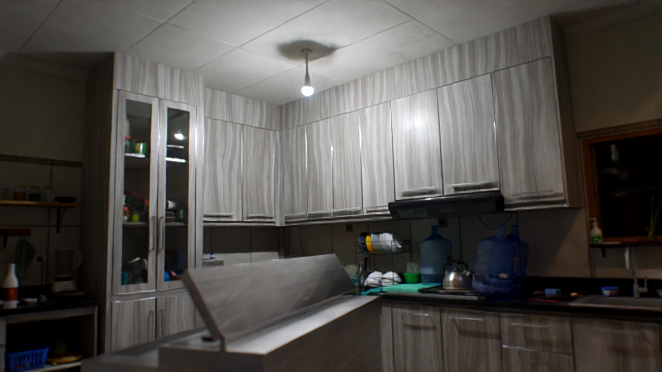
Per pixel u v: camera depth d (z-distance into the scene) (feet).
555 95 10.241
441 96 12.254
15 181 11.532
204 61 12.618
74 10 9.614
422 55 12.698
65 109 12.598
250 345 4.655
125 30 10.619
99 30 10.563
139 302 11.487
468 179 11.540
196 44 11.523
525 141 10.628
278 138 16.689
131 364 4.827
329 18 10.405
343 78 14.306
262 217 15.751
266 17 10.264
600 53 10.700
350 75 14.065
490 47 11.409
